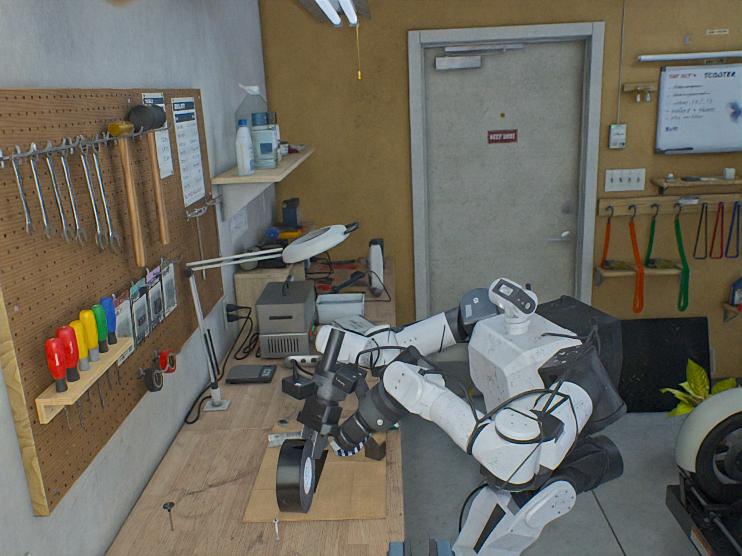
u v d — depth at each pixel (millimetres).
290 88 3345
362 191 3487
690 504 2524
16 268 1024
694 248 3508
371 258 2951
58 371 1066
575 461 1568
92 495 1297
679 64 3286
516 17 3236
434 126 3439
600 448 1648
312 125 3395
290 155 2943
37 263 1086
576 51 3325
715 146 3386
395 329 1741
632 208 3474
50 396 1067
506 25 3247
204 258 2051
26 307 1048
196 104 2029
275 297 2275
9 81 1067
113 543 1364
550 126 3430
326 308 2565
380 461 1610
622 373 3616
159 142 1683
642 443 3307
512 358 1413
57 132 1168
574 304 1590
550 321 1517
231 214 2372
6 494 1015
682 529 2522
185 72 2008
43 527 1116
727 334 3684
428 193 3537
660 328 3618
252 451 1691
